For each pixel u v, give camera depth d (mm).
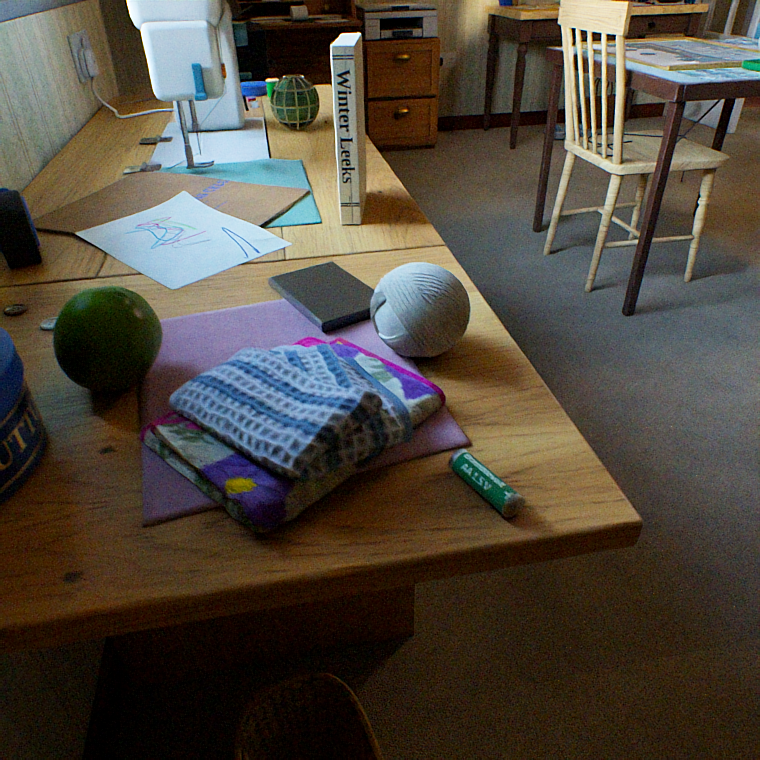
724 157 1997
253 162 904
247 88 1380
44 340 506
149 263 629
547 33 3499
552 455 377
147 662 1007
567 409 1641
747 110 4604
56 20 1149
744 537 1272
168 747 957
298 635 1040
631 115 4448
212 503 348
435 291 431
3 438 345
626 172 1961
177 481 363
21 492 361
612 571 1210
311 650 1072
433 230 689
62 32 1177
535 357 1856
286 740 955
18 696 705
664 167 1771
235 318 527
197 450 357
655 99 4431
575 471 365
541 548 328
